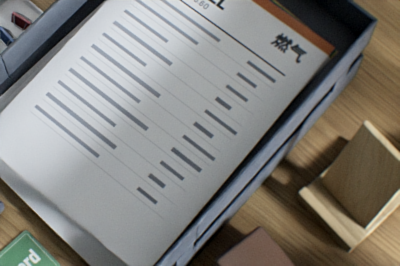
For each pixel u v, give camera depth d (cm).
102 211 88.2
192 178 88.5
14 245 96.3
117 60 94.0
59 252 95.7
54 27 95.6
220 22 94.7
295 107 90.9
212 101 91.4
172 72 93.0
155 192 88.4
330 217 92.3
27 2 106.1
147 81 92.8
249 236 91.1
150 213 87.6
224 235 94.9
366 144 87.7
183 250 85.3
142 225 87.3
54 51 95.4
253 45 93.4
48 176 90.0
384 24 102.5
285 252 93.6
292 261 93.1
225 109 90.9
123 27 95.4
